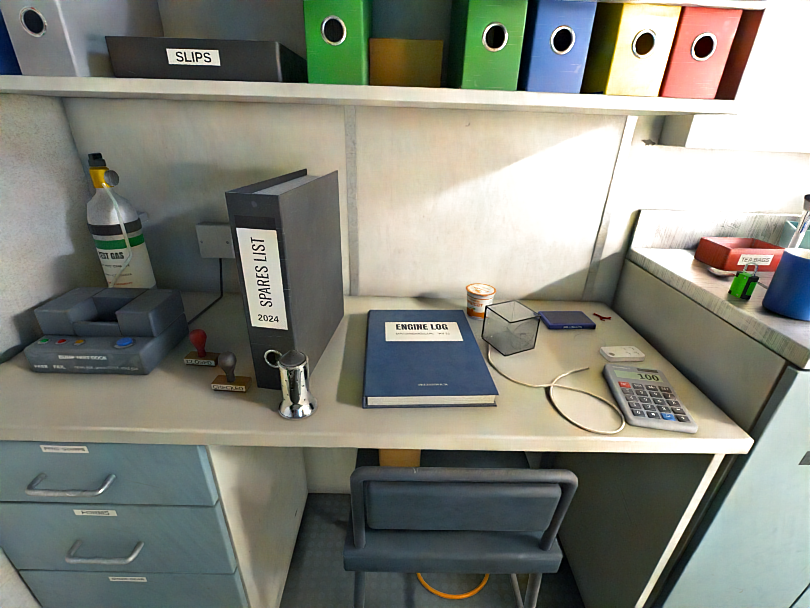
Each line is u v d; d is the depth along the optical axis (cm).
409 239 93.3
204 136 83.1
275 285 55.6
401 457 81.8
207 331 80.6
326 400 62.2
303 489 124.7
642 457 80.7
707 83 53.7
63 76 52.9
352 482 57.7
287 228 53.1
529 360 74.6
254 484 80.8
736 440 57.1
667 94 54.4
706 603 78.6
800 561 72.7
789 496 64.6
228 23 74.4
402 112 81.3
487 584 107.2
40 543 67.9
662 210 89.8
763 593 77.3
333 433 56.0
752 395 60.0
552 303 98.6
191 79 54.1
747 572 74.0
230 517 69.2
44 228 76.7
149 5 69.6
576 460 110.2
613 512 90.8
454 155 85.1
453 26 68.0
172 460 59.2
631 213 90.9
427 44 61.5
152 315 67.0
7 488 61.8
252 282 56.0
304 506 126.7
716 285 72.3
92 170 75.5
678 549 74.7
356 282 97.8
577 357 76.0
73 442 57.5
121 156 84.7
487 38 57.0
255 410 59.6
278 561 99.1
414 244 93.9
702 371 70.1
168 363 69.9
